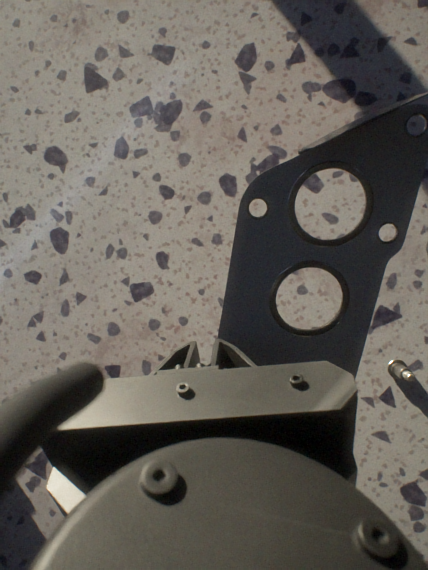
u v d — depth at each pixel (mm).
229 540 60
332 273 211
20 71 310
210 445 73
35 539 305
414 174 197
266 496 66
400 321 277
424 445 274
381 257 209
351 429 145
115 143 301
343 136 193
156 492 63
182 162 295
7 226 310
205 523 62
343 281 212
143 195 298
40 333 306
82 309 302
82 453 155
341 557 60
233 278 213
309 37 286
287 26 287
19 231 309
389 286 278
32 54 309
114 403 139
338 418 142
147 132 298
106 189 301
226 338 223
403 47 278
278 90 288
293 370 141
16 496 307
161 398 138
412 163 196
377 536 62
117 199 300
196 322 293
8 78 311
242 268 212
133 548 58
